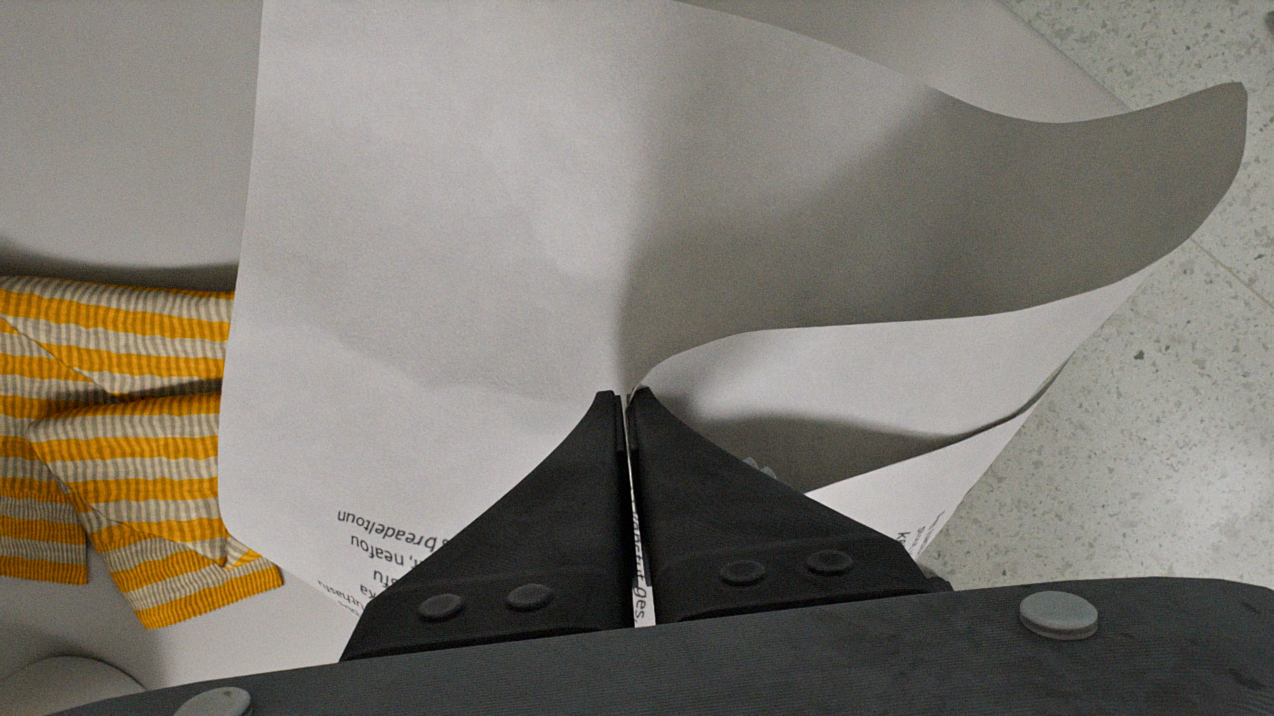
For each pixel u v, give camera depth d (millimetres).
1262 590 81
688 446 139
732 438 188
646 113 187
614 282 192
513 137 191
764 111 188
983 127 213
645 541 149
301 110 194
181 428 444
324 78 192
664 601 93
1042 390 210
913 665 70
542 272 194
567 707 69
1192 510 1302
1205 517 1301
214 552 459
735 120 187
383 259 199
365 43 190
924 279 199
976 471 189
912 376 171
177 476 451
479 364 198
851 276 189
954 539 1342
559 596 93
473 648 79
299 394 203
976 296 207
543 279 194
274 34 189
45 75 446
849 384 174
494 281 196
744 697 68
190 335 442
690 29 187
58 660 481
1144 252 190
